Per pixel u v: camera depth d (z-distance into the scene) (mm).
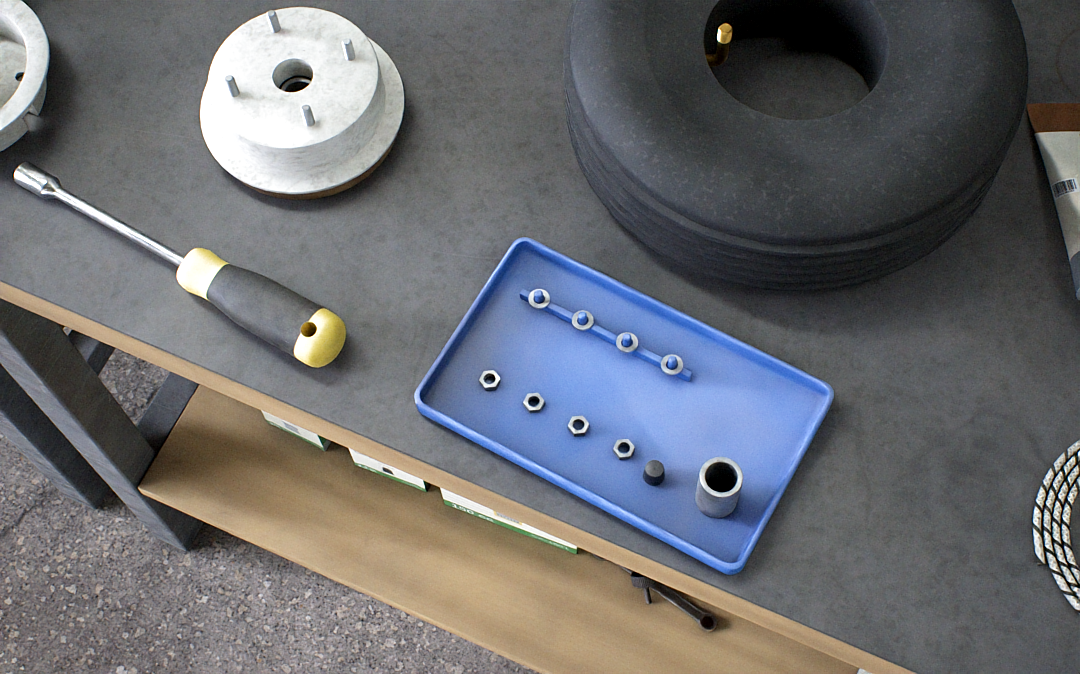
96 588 1725
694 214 821
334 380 865
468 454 844
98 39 967
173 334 880
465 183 915
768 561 814
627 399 850
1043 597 802
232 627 1702
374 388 862
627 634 1456
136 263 900
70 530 1754
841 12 903
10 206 918
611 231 899
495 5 969
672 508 824
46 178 907
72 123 941
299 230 905
